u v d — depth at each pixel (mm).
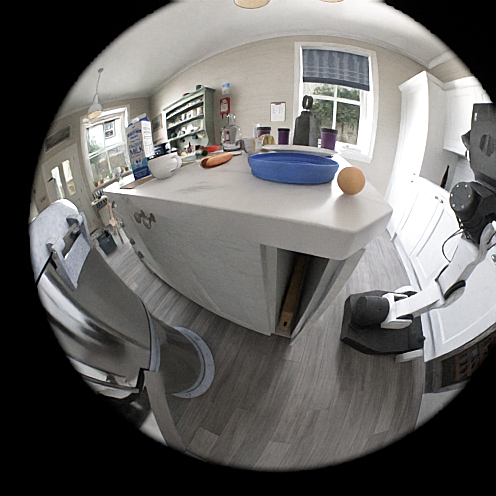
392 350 394
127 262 998
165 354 249
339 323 748
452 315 261
